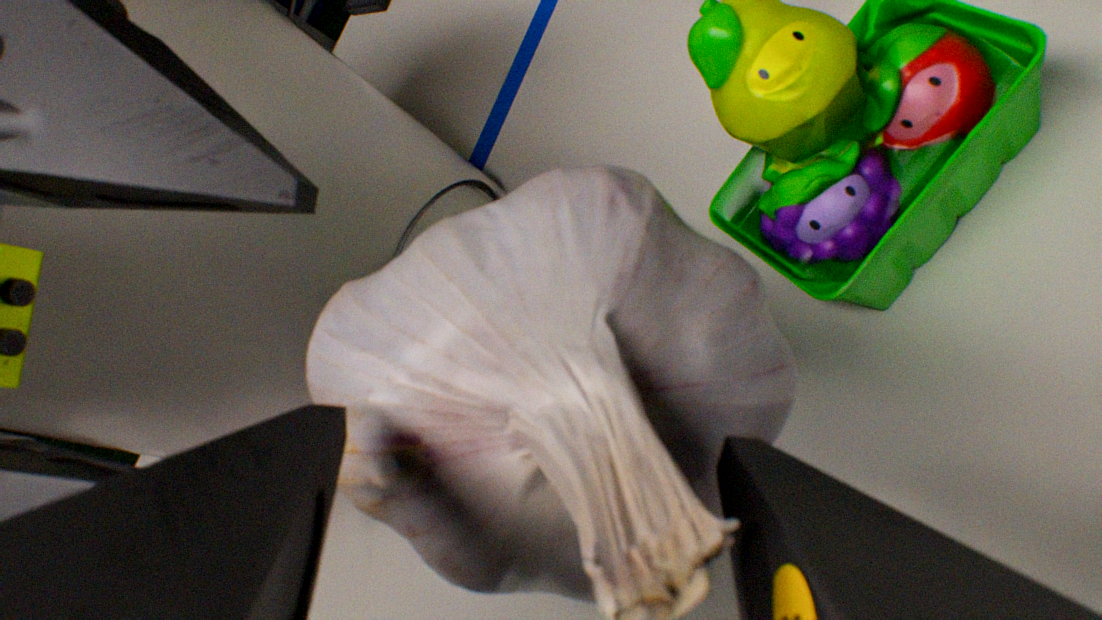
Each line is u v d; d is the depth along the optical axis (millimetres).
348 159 404
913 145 317
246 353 383
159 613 57
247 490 74
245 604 59
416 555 472
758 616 84
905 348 331
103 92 130
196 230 349
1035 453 288
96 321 341
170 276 348
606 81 516
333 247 394
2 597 57
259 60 378
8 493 125
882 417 327
